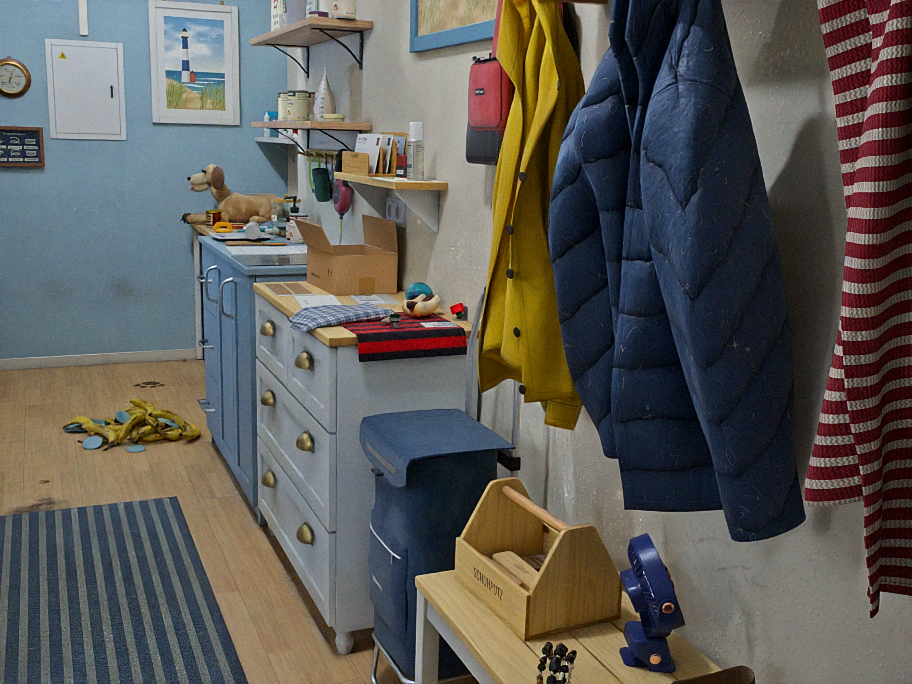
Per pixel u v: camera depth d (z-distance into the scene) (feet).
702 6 4.112
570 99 5.590
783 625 4.778
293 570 9.501
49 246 16.729
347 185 10.659
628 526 6.025
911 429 3.655
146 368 17.251
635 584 5.048
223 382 11.908
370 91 10.134
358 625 7.931
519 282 5.615
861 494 3.596
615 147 4.525
